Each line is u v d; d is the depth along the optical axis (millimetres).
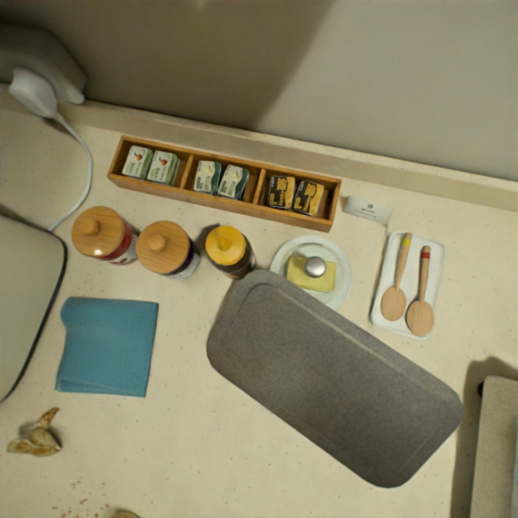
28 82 379
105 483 427
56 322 475
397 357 378
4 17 362
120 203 510
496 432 367
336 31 281
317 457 422
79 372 452
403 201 489
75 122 538
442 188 461
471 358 438
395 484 400
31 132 545
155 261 402
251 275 413
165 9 301
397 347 446
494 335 443
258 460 424
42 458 438
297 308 398
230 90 389
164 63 371
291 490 415
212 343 442
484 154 391
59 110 511
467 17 243
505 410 361
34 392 456
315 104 377
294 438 428
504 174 420
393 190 493
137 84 422
